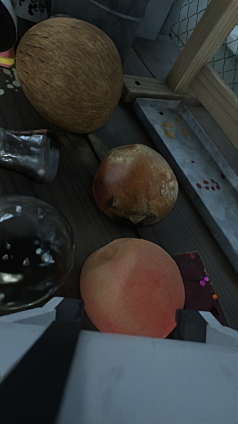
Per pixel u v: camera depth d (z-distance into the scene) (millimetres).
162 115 390
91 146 289
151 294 133
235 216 332
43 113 236
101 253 173
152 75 466
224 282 265
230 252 278
